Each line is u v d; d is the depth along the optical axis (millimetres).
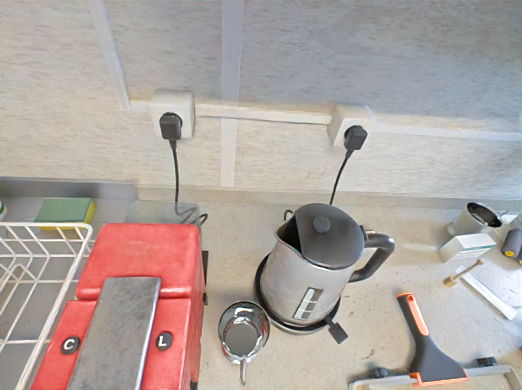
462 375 456
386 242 413
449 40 437
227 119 522
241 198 683
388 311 546
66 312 271
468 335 531
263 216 677
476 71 480
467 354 507
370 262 477
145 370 246
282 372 453
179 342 264
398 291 579
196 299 350
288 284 418
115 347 245
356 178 675
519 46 451
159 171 617
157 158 588
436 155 631
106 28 385
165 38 410
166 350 258
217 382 433
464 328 540
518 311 579
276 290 452
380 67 464
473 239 608
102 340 248
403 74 476
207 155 590
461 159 646
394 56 451
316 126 549
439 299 577
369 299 559
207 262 560
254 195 677
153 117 452
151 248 326
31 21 384
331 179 672
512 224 744
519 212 799
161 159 590
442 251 644
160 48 420
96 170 603
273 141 571
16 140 532
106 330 253
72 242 570
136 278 291
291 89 485
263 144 576
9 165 578
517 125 577
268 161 614
